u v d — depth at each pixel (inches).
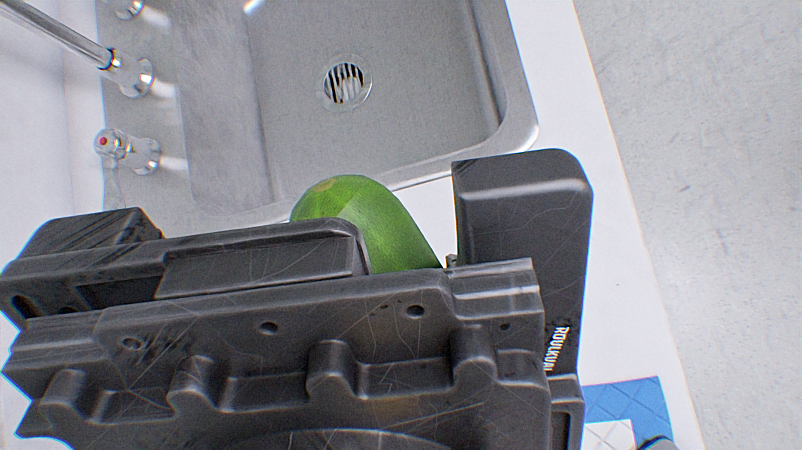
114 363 3.12
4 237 21.52
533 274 3.03
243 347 3.04
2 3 18.52
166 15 25.34
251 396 3.13
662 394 17.37
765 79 50.63
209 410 3.06
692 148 51.52
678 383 17.38
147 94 24.94
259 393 3.14
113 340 2.98
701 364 48.63
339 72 29.94
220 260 3.22
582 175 3.30
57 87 26.06
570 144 19.45
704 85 52.05
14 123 23.24
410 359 3.13
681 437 17.13
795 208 48.39
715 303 49.05
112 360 3.10
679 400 17.30
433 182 20.63
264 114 30.58
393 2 29.59
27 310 3.58
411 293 2.76
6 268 3.42
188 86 25.24
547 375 4.50
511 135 20.00
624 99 53.92
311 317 2.87
